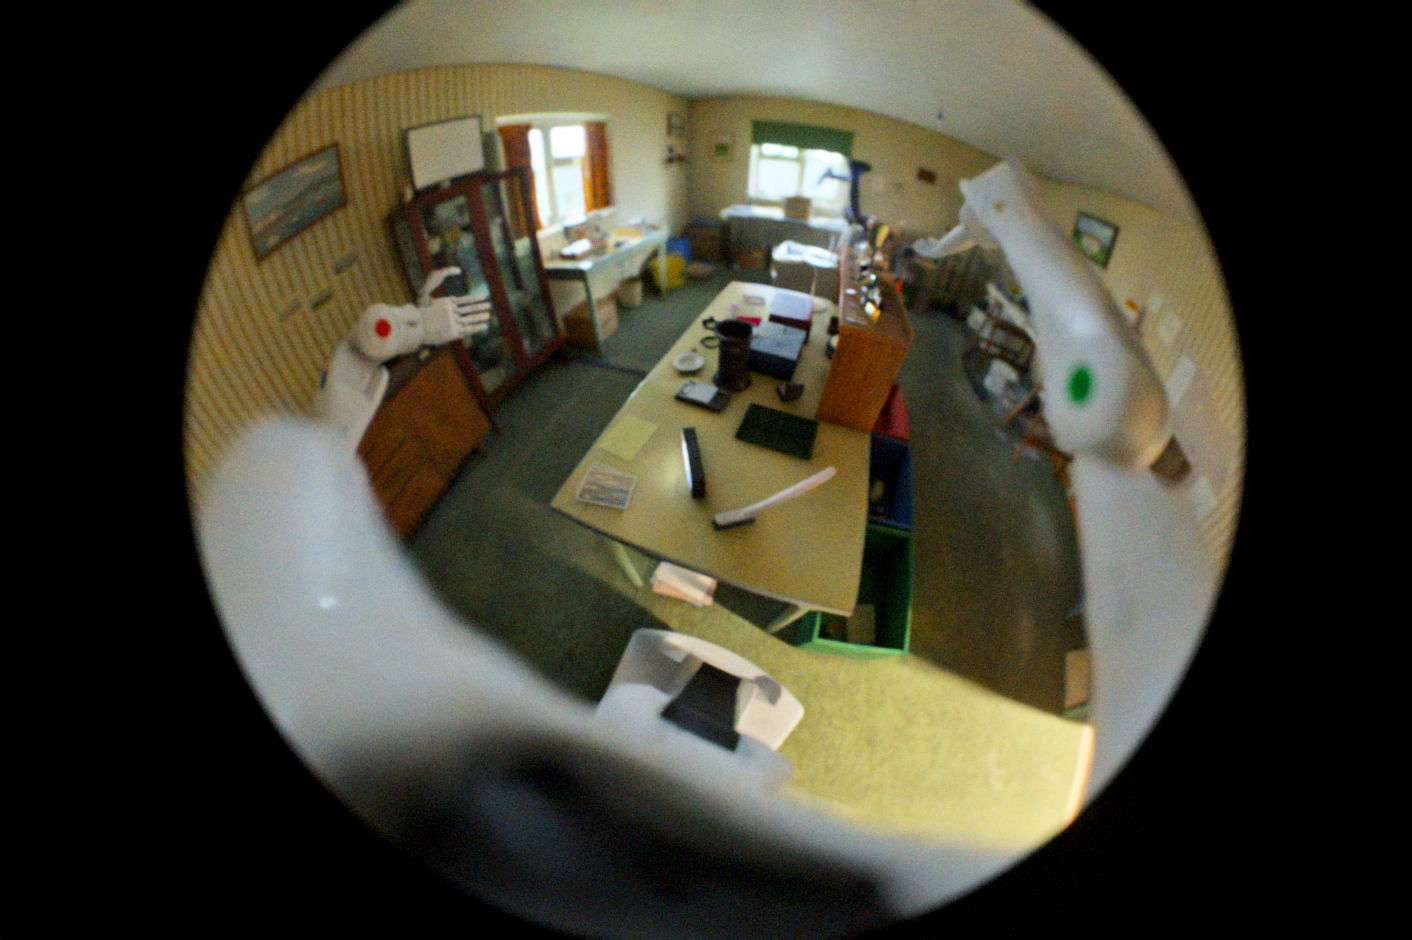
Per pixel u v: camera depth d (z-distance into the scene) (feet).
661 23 2.421
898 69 3.037
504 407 6.425
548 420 6.176
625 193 8.498
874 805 1.669
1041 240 0.472
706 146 10.404
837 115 7.816
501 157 3.681
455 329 1.377
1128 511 0.201
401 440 3.326
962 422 6.517
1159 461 1.861
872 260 2.848
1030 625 3.034
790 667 3.299
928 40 1.494
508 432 5.905
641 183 8.998
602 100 5.446
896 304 2.510
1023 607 3.310
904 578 3.408
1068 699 1.642
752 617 3.794
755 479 2.416
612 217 8.463
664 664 2.393
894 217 10.083
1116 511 0.230
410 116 1.713
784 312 3.640
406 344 1.012
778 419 2.845
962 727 2.211
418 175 2.399
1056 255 0.430
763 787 0.303
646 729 0.435
